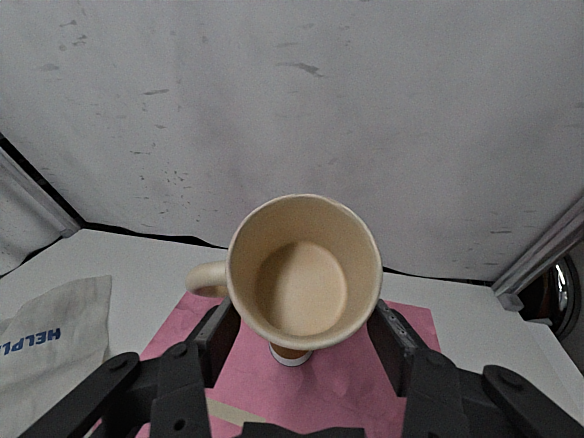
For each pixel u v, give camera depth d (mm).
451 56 178
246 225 113
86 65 273
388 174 267
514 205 242
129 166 375
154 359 73
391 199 287
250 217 114
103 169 393
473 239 283
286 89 224
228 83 252
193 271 114
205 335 80
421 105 208
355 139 248
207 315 100
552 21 146
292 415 228
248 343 291
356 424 218
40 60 277
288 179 301
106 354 295
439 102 200
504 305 296
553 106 176
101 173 401
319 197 119
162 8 208
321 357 270
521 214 249
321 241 176
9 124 393
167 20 214
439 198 256
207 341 78
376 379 247
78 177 445
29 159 451
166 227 477
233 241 106
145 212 455
